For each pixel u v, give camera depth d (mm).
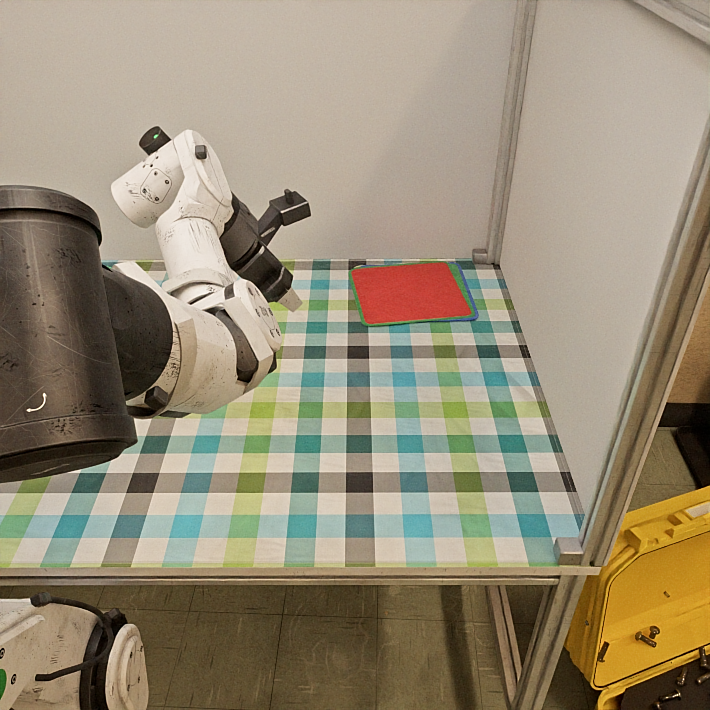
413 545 940
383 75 1332
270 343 640
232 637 1599
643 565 1384
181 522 974
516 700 1203
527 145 1297
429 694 1490
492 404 1172
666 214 720
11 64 1322
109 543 946
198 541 948
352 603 1668
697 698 1345
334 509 991
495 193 1449
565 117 1063
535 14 1237
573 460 1030
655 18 744
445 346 1306
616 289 858
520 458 1070
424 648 1574
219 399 587
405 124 1390
